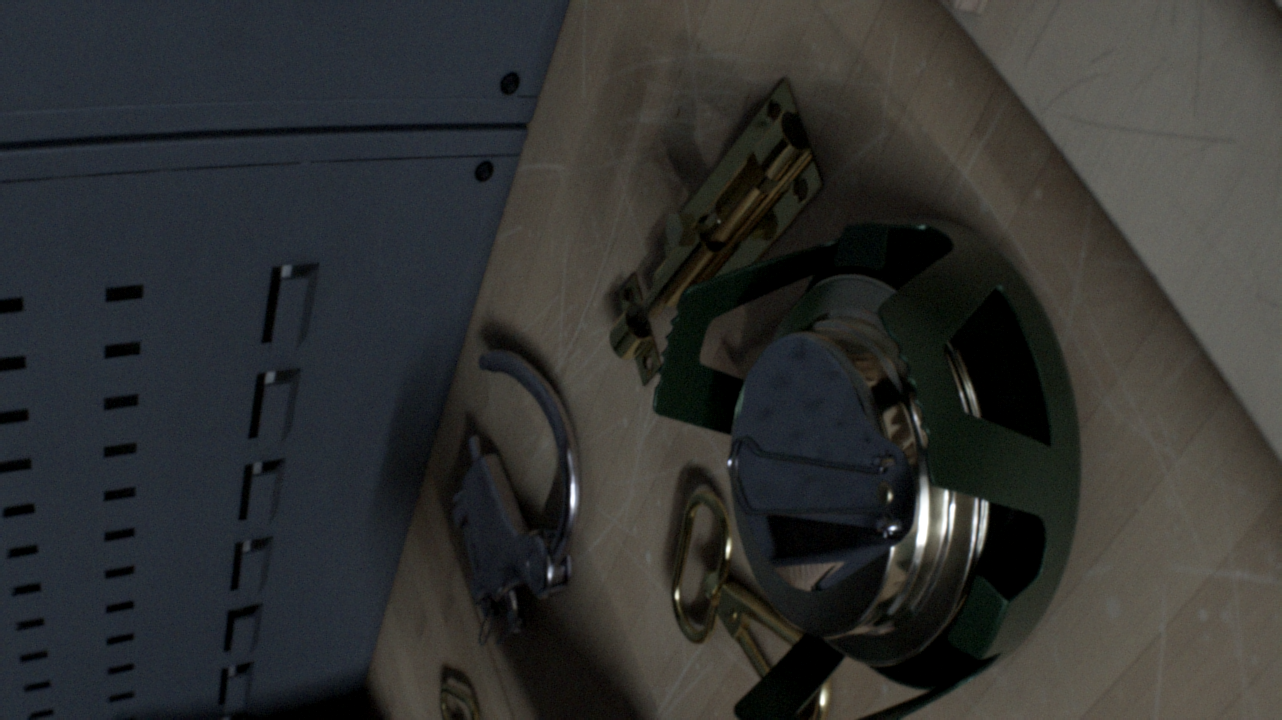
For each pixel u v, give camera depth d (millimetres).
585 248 413
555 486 445
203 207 379
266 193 391
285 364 454
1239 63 179
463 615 535
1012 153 247
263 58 353
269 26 346
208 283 402
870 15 282
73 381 395
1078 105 211
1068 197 234
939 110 265
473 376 505
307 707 659
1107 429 229
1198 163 188
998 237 252
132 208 361
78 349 386
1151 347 218
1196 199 189
